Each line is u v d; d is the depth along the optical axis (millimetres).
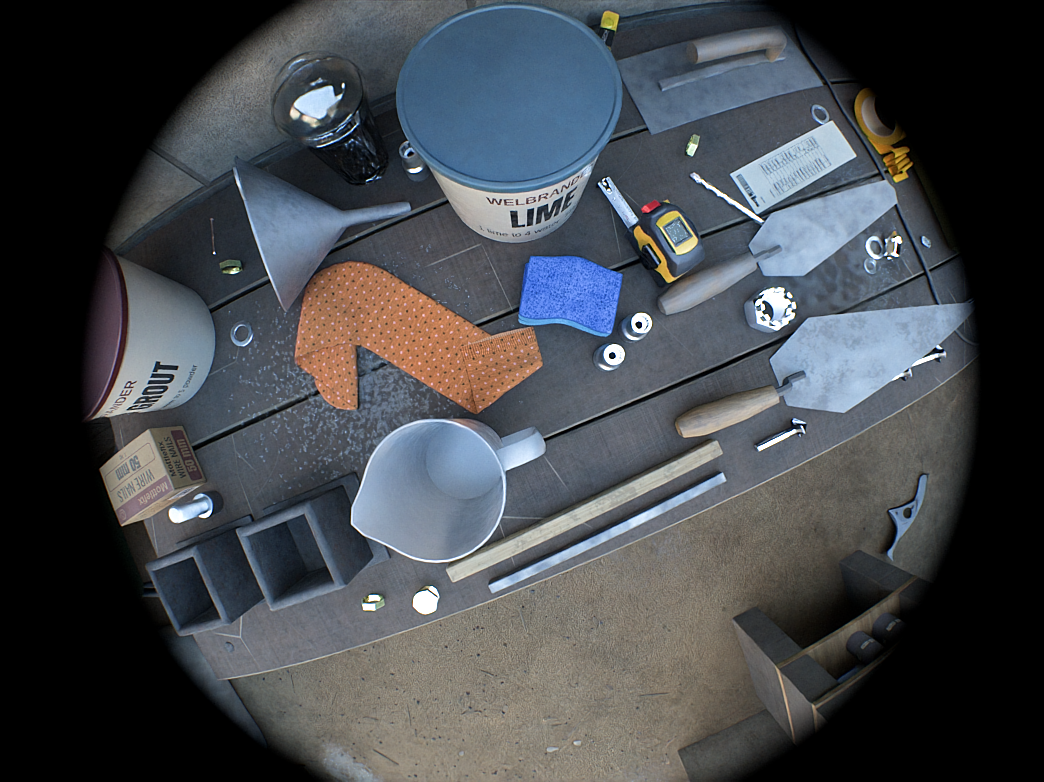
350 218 413
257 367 453
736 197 459
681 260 391
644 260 440
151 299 351
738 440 451
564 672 1286
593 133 309
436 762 1273
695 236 389
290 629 443
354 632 444
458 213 432
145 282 350
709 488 437
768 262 450
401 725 1277
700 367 454
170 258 456
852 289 457
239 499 449
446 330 450
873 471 1308
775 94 453
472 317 454
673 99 458
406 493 373
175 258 456
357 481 443
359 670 1283
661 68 459
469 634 1289
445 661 1286
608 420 452
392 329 450
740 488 450
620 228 458
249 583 415
